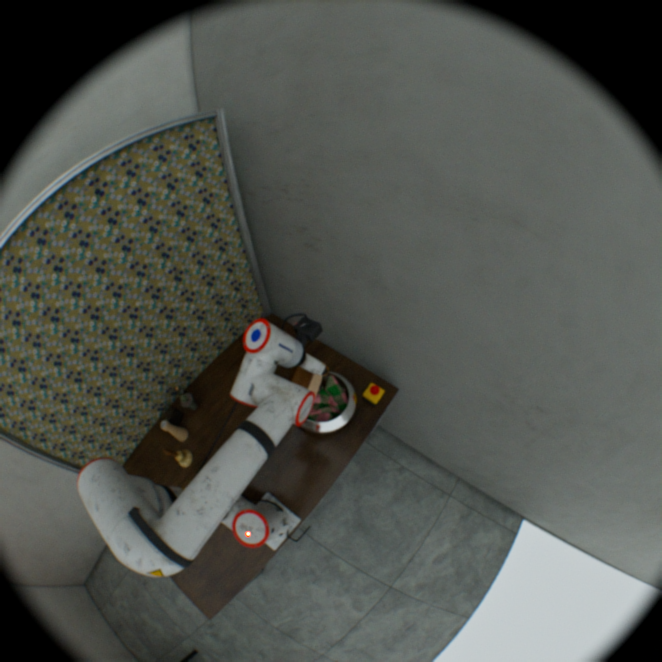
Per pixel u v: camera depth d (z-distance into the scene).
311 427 0.795
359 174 0.438
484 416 0.809
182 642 0.534
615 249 0.146
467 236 0.408
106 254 0.364
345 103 0.268
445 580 0.995
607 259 0.177
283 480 0.772
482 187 0.295
